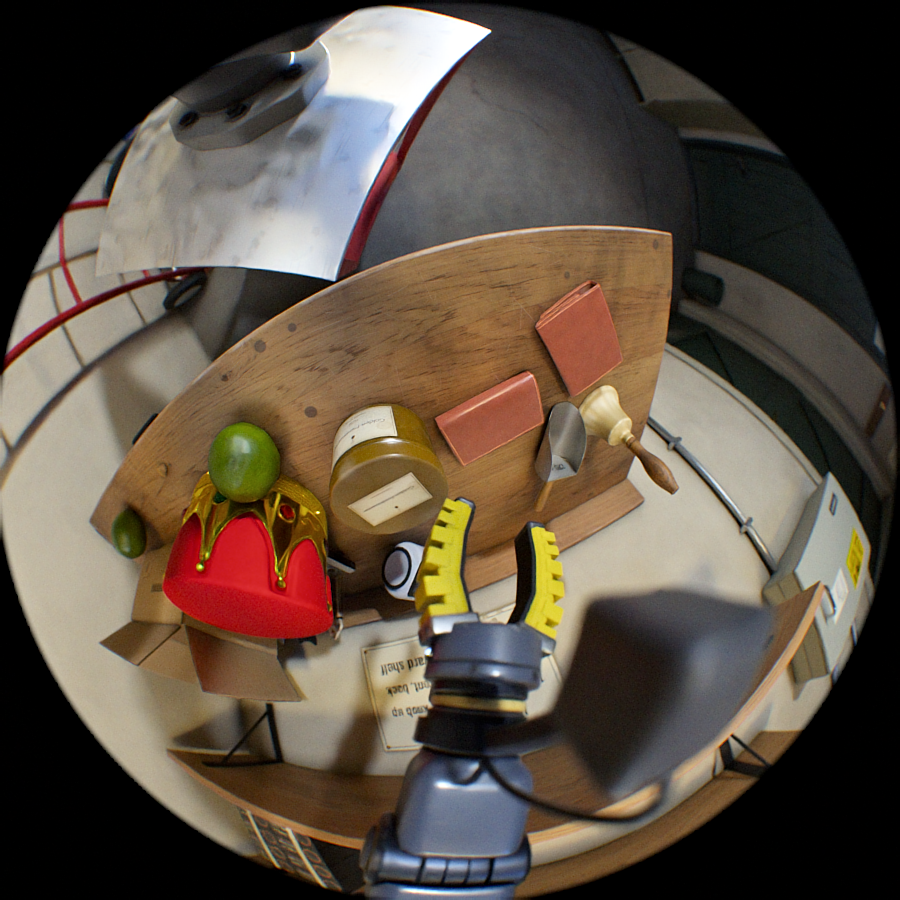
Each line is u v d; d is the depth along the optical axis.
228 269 0.582
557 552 0.141
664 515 0.441
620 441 0.290
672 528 0.415
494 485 0.372
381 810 0.098
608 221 0.784
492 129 0.453
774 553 0.236
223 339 0.744
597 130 0.402
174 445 0.183
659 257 0.188
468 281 0.185
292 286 0.734
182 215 0.088
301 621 0.202
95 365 0.204
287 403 0.208
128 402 0.343
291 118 0.066
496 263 0.179
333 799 0.109
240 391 0.184
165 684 0.166
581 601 0.398
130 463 0.162
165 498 0.213
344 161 0.128
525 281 0.194
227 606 0.154
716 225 0.589
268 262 0.174
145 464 0.175
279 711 0.324
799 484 0.261
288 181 0.123
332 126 0.092
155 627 0.143
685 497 0.443
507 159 0.563
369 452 0.186
